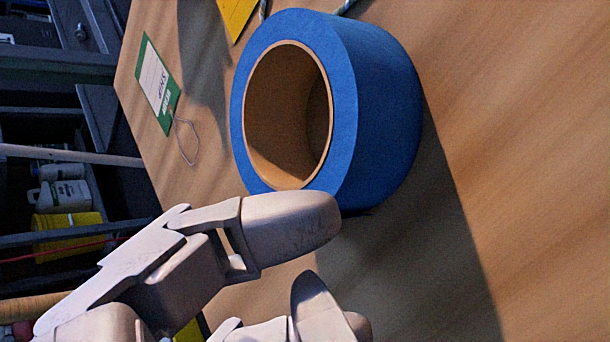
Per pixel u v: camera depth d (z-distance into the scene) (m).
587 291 0.171
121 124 3.158
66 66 0.935
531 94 0.183
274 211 0.145
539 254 0.184
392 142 0.212
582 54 0.168
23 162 3.227
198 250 0.138
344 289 0.277
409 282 0.237
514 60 0.187
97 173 3.616
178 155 0.455
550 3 0.175
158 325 0.140
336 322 0.130
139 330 0.112
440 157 0.218
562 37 0.173
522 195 0.188
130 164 1.000
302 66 0.268
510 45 0.188
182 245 0.140
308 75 0.279
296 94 0.284
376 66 0.206
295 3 0.296
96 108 1.419
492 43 0.194
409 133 0.218
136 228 2.732
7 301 0.625
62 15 1.696
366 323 0.174
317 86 0.284
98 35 1.184
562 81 0.174
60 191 2.970
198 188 0.424
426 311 0.230
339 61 0.200
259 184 0.257
